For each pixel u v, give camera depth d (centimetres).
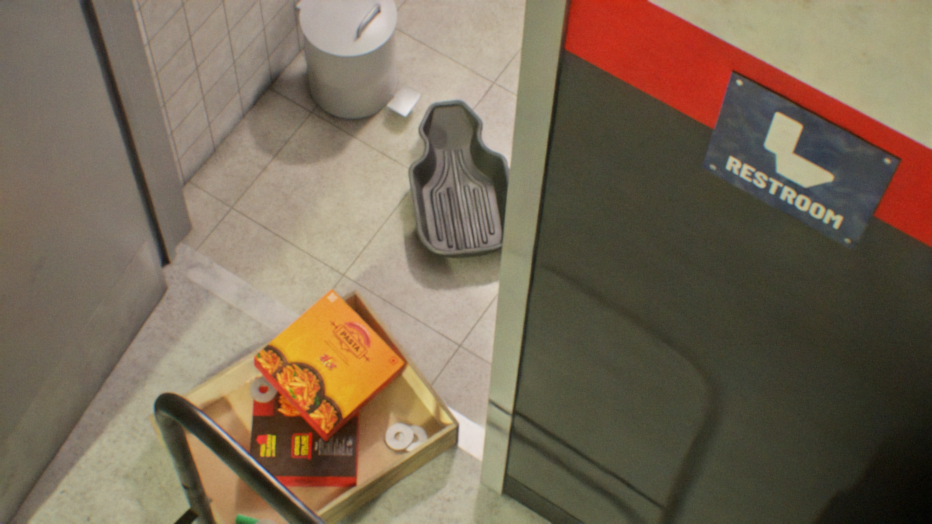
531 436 289.2
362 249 346.9
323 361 317.9
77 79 262.6
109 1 270.0
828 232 183.6
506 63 370.3
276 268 344.5
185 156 346.3
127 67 287.0
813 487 237.9
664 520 283.2
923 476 215.7
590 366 250.8
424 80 367.8
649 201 201.7
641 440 261.6
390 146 359.3
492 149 359.3
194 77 330.6
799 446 230.2
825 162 173.6
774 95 169.7
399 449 323.5
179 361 334.0
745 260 199.3
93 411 328.5
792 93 167.9
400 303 341.0
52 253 281.9
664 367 235.8
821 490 237.2
